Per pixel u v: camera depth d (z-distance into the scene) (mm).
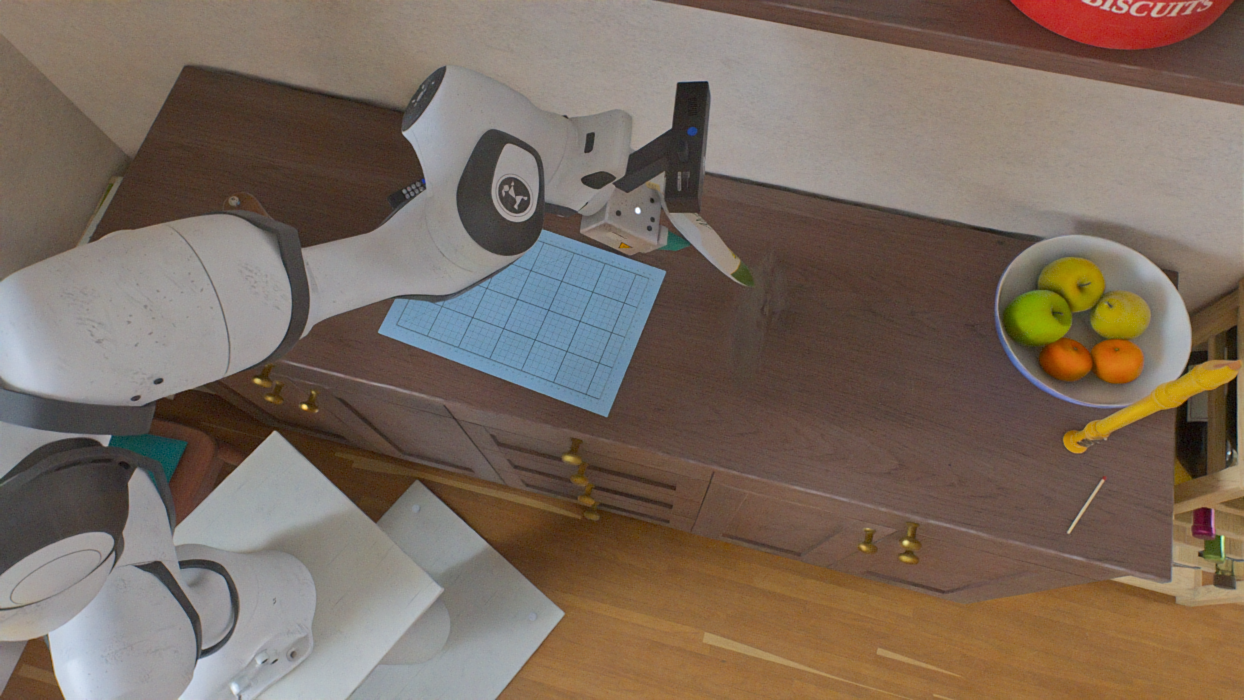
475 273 753
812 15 681
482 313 1236
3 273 1623
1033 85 992
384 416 1516
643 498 1608
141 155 1353
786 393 1184
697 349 1211
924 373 1190
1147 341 1157
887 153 1177
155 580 787
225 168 1341
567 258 1265
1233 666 1823
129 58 1472
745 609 1886
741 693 1823
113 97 1624
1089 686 1814
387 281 758
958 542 1237
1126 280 1180
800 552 1727
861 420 1167
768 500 1307
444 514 1965
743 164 1290
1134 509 1115
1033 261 1188
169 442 1558
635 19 1058
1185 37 652
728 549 1934
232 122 1372
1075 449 1139
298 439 2053
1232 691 1806
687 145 751
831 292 1239
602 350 1210
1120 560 1092
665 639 1866
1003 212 1236
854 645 1853
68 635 745
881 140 1154
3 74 1529
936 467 1141
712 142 1258
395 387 1201
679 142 733
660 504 1603
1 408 490
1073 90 984
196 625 811
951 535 1207
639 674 1842
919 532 1242
